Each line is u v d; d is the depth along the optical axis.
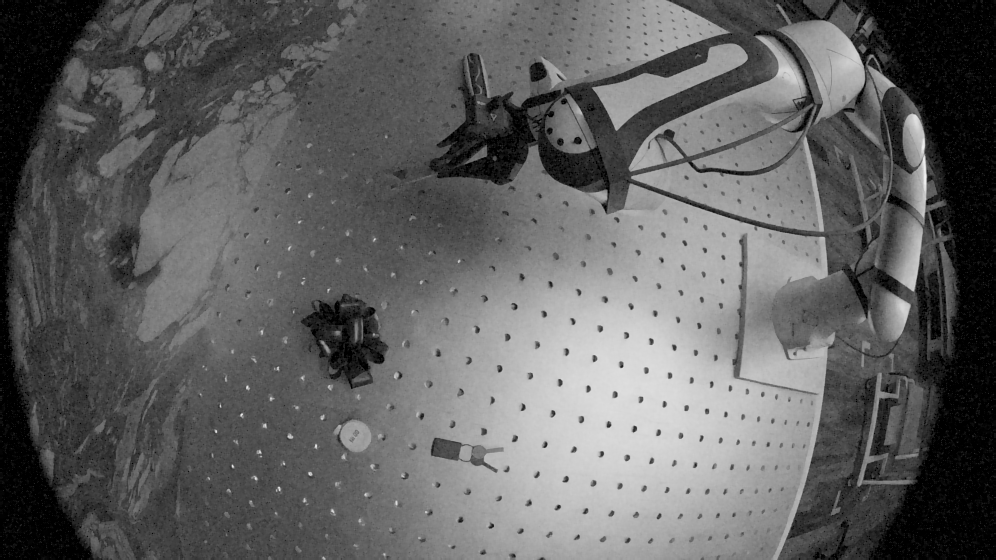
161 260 0.452
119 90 0.248
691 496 0.603
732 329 0.688
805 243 0.762
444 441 0.598
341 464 0.580
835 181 1.760
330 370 0.616
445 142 0.595
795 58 0.233
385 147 0.720
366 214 0.685
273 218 0.670
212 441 0.561
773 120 0.293
